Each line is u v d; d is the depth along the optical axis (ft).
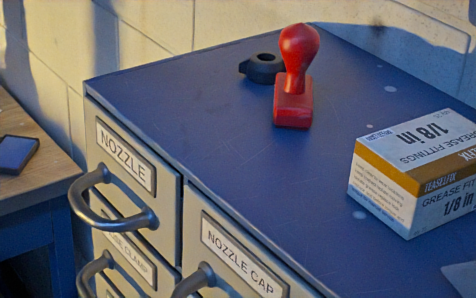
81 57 4.151
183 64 2.174
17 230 4.459
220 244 1.641
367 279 1.426
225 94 2.031
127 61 3.706
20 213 4.414
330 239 1.524
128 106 1.947
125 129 1.911
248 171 1.720
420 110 2.017
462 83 2.081
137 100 1.976
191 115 1.924
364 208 1.621
